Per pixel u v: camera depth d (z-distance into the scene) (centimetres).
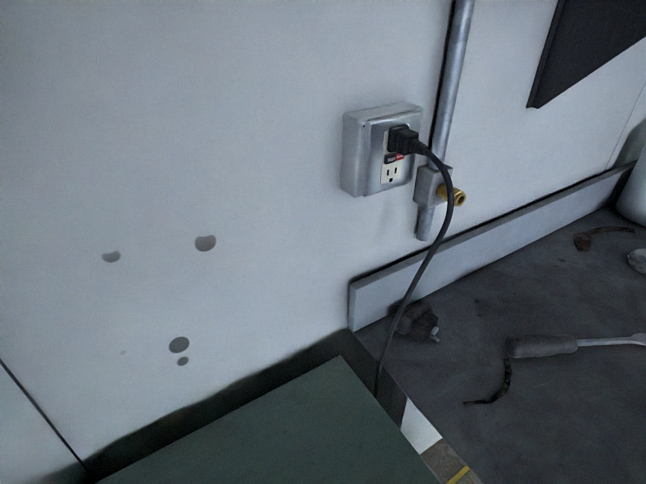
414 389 55.4
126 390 47.9
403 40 43.9
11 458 43.8
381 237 60.0
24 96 28.5
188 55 32.9
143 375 48.1
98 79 30.4
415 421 112.5
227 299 49.3
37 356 39.3
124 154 34.1
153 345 46.6
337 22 38.6
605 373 57.4
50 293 36.8
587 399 53.9
